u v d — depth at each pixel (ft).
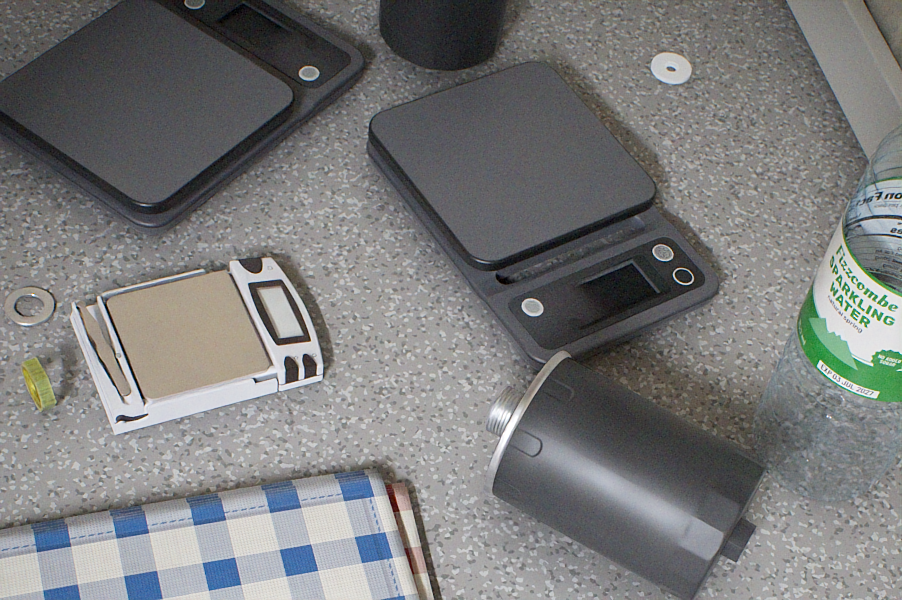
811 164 3.021
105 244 2.678
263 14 2.988
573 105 2.888
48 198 2.718
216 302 2.574
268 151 2.830
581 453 2.282
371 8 3.102
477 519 2.469
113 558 2.289
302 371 2.532
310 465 2.483
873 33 3.005
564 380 2.321
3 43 2.912
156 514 2.343
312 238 2.748
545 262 2.789
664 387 2.667
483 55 2.993
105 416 2.483
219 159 2.696
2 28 2.934
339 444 2.513
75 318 2.540
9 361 2.517
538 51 3.097
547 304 2.668
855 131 3.076
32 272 2.624
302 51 2.934
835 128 3.087
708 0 3.254
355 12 3.089
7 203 2.699
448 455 2.530
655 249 2.770
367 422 2.544
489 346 2.666
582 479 2.285
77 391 2.503
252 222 2.750
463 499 2.486
